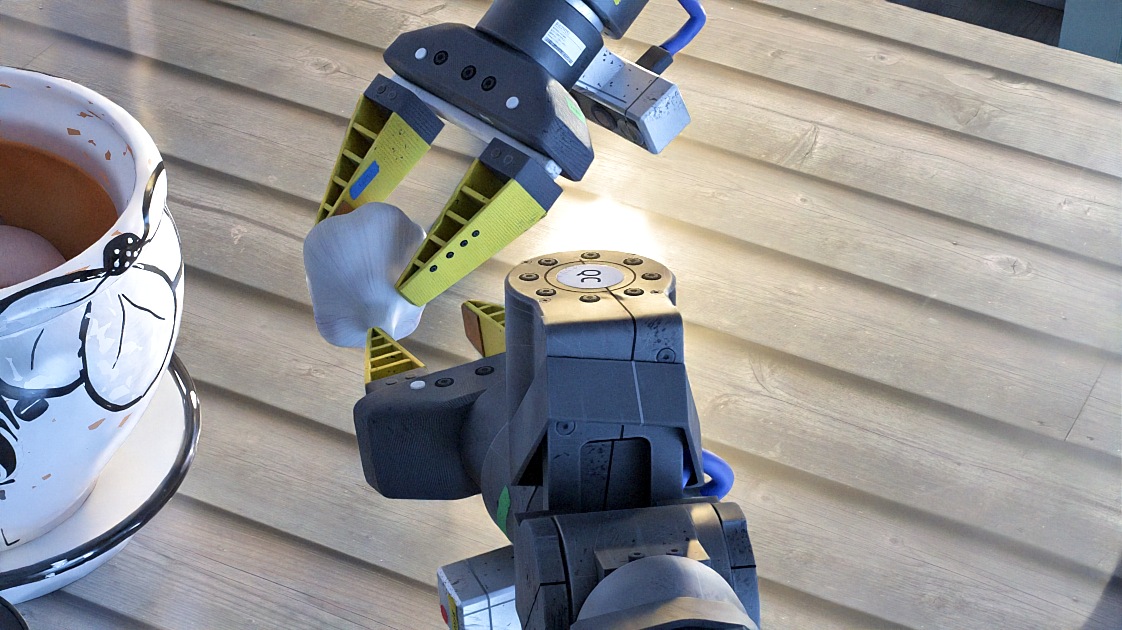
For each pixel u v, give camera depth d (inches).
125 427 50.06
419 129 45.90
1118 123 66.27
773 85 67.11
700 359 57.78
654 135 45.81
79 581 51.31
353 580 51.64
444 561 52.18
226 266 59.90
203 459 54.41
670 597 31.32
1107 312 59.75
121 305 48.45
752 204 62.72
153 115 64.88
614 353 33.93
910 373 57.65
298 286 59.39
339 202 45.32
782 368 57.63
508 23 44.55
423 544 52.56
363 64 67.18
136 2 69.26
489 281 59.82
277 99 65.69
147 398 50.26
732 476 35.95
